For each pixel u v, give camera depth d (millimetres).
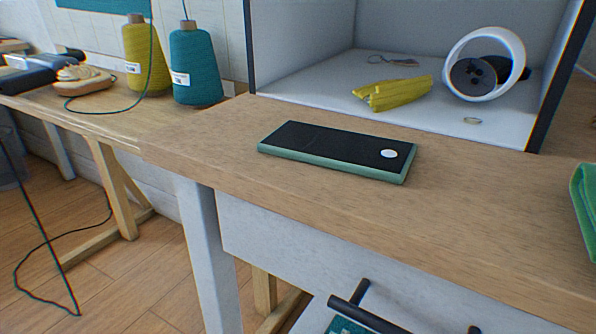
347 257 334
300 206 305
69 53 1001
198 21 782
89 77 835
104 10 936
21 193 1895
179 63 692
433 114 451
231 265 524
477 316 285
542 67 637
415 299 312
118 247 1537
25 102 757
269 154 365
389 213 279
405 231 261
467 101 492
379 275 322
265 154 365
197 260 496
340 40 739
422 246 256
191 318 1231
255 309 1262
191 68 692
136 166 1686
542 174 331
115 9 911
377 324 291
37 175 2053
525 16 618
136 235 1581
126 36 753
